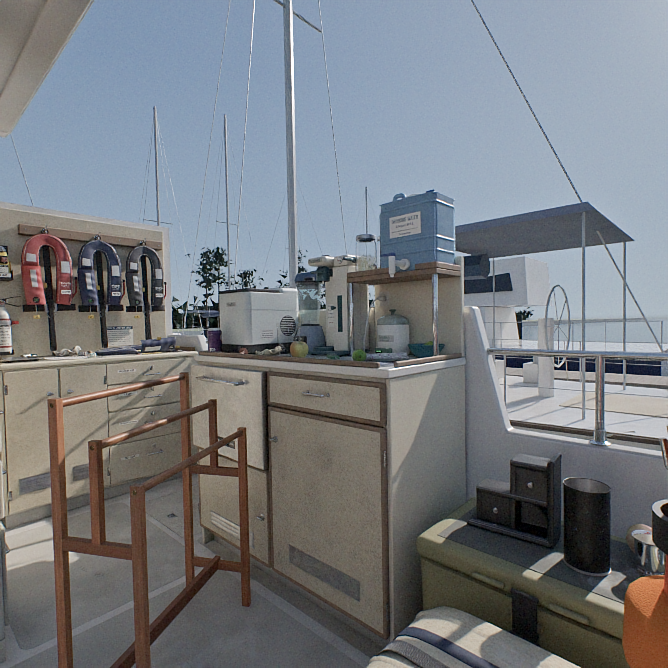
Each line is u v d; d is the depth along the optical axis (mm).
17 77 1946
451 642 859
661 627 303
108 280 2852
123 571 1785
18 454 2173
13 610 1551
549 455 1398
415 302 1677
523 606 981
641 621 315
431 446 1396
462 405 1557
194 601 1582
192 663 1292
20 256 2563
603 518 993
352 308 1682
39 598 1617
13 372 2155
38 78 1957
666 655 296
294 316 2084
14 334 2544
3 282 2504
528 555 1092
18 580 1736
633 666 323
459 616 940
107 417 2484
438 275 1487
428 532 1224
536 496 1155
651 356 1220
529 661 808
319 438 1407
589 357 1331
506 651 834
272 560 1605
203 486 1946
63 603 1055
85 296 2738
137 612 1000
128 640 1392
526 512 1225
